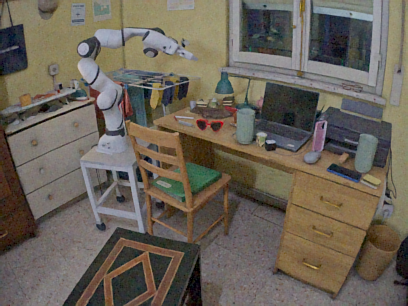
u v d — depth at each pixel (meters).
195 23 1.899
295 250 1.293
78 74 2.201
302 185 1.143
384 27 1.161
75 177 1.983
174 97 1.937
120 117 1.571
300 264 1.304
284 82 1.661
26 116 1.655
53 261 1.489
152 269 0.834
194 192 1.437
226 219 1.729
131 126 1.261
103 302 0.696
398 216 1.436
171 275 0.814
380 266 1.248
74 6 1.918
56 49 1.936
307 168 1.102
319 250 1.198
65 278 1.382
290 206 1.222
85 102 1.878
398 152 1.328
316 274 1.258
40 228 1.759
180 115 1.691
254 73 1.716
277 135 1.365
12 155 1.484
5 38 1.478
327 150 1.247
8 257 1.436
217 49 1.875
